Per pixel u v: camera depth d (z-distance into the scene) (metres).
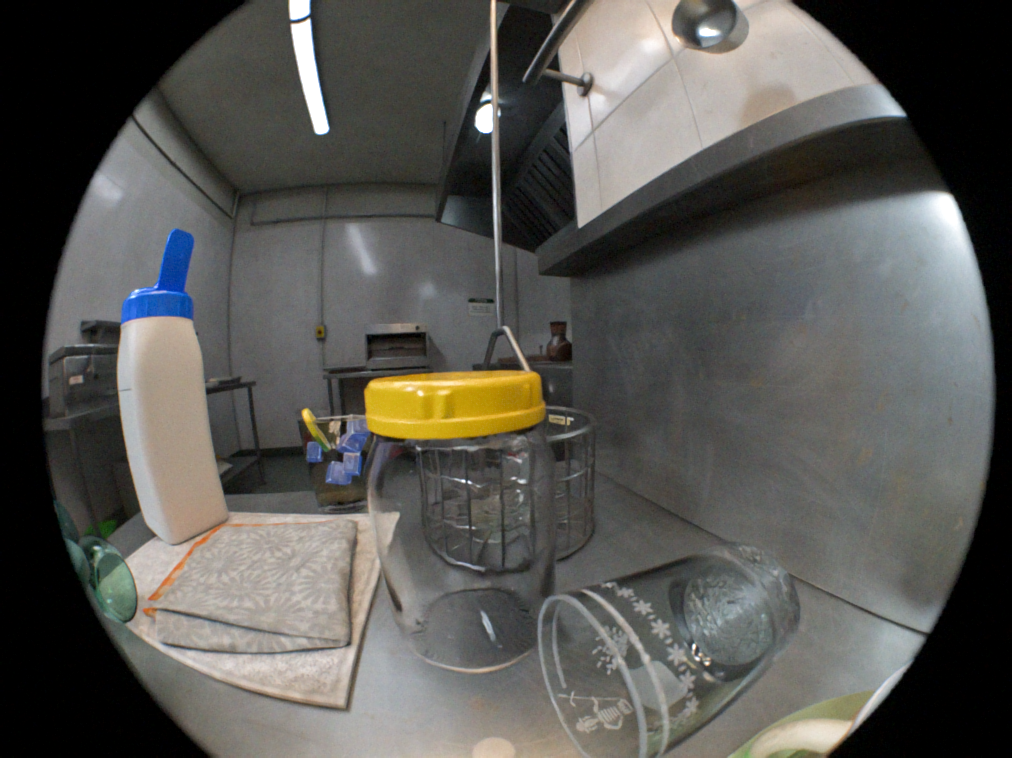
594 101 0.403
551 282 2.825
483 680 0.132
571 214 1.965
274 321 2.830
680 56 0.227
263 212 2.617
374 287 3.158
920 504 0.084
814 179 0.134
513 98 1.274
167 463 0.194
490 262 3.547
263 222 2.600
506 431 0.123
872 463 0.124
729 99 0.201
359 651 0.143
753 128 0.128
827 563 0.145
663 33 0.229
